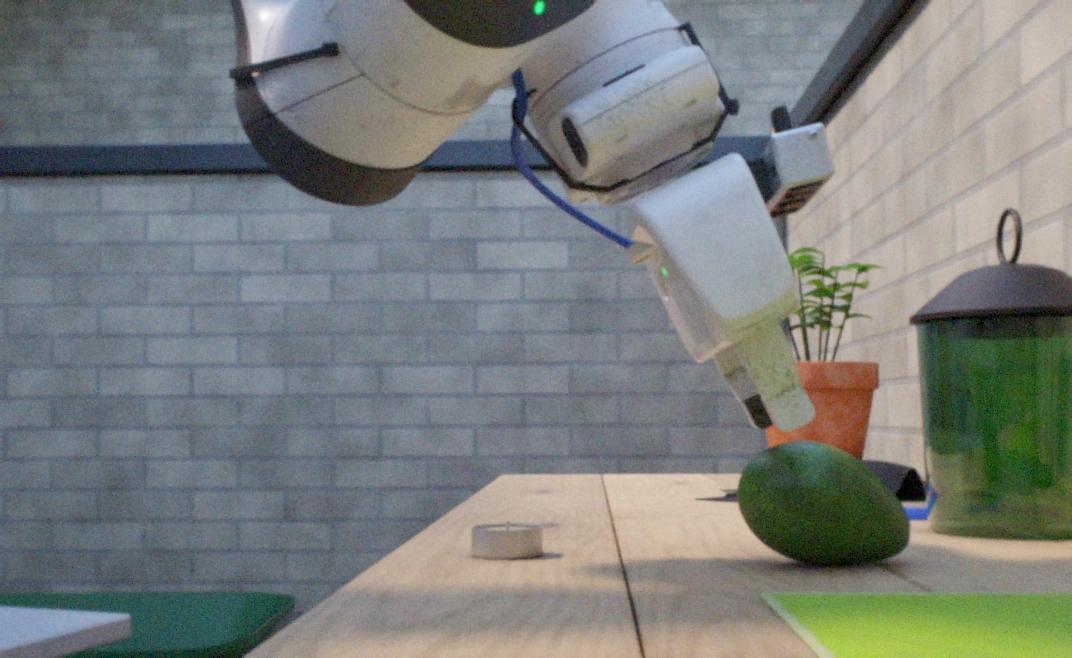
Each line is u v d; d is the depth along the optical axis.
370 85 0.503
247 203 2.437
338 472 2.415
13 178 2.457
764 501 0.541
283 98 0.535
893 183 1.546
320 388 2.421
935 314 0.690
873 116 1.651
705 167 0.490
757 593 0.473
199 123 4.561
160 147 2.422
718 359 0.616
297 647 0.367
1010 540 0.665
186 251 2.439
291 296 2.429
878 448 1.634
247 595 2.364
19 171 2.432
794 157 0.525
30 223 2.453
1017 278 0.677
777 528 0.541
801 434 1.272
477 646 0.367
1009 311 0.659
